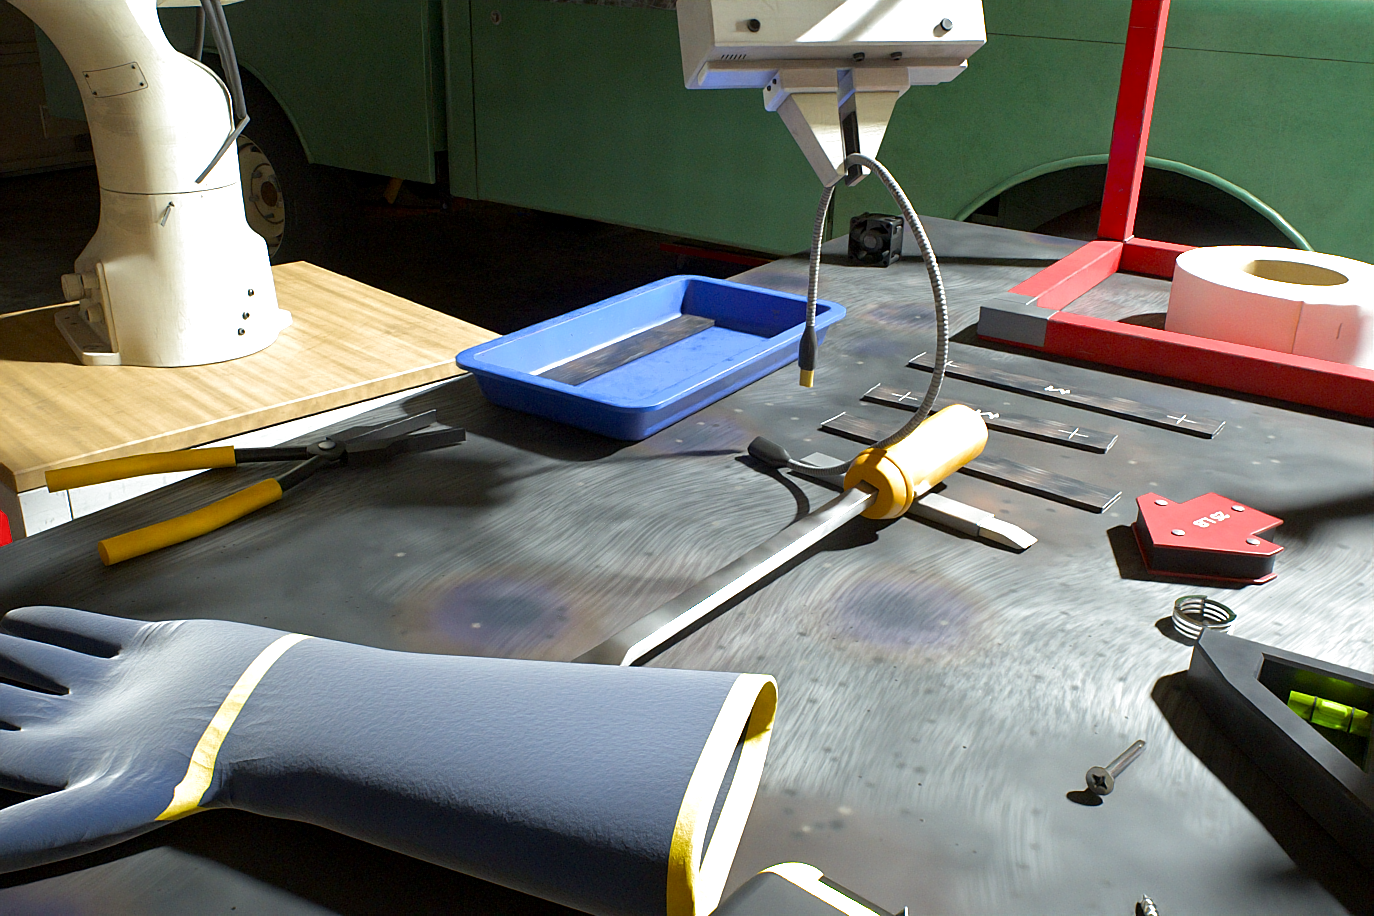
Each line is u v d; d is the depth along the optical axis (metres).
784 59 0.597
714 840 0.395
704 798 0.352
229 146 1.011
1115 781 0.432
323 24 3.341
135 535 0.559
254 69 3.552
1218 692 0.460
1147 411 0.763
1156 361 0.831
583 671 0.415
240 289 1.051
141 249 1.003
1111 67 2.231
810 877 0.284
